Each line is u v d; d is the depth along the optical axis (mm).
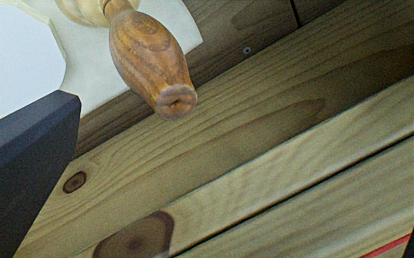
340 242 79
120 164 248
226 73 263
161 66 75
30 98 226
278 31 258
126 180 231
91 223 217
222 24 247
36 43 208
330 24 241
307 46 236
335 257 79
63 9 214
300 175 97
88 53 241
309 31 248
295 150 105
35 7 219
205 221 102
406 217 77
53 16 224
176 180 207
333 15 247
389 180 84
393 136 92
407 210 77
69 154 73
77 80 250
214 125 226
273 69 237
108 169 251
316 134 105
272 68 239
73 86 252
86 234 212
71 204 243
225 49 258
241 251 90
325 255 79
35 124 54
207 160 205
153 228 111
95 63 246
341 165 94
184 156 219
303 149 103
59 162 66
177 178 207
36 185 55
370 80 186
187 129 237
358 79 191
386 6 224
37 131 53
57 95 73
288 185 97
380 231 78
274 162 105
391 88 103
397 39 198
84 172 264
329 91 196
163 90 69
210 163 202
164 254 102
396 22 209
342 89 192
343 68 203
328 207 87
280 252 84
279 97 213
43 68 217
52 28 215
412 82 101
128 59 84
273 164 105
